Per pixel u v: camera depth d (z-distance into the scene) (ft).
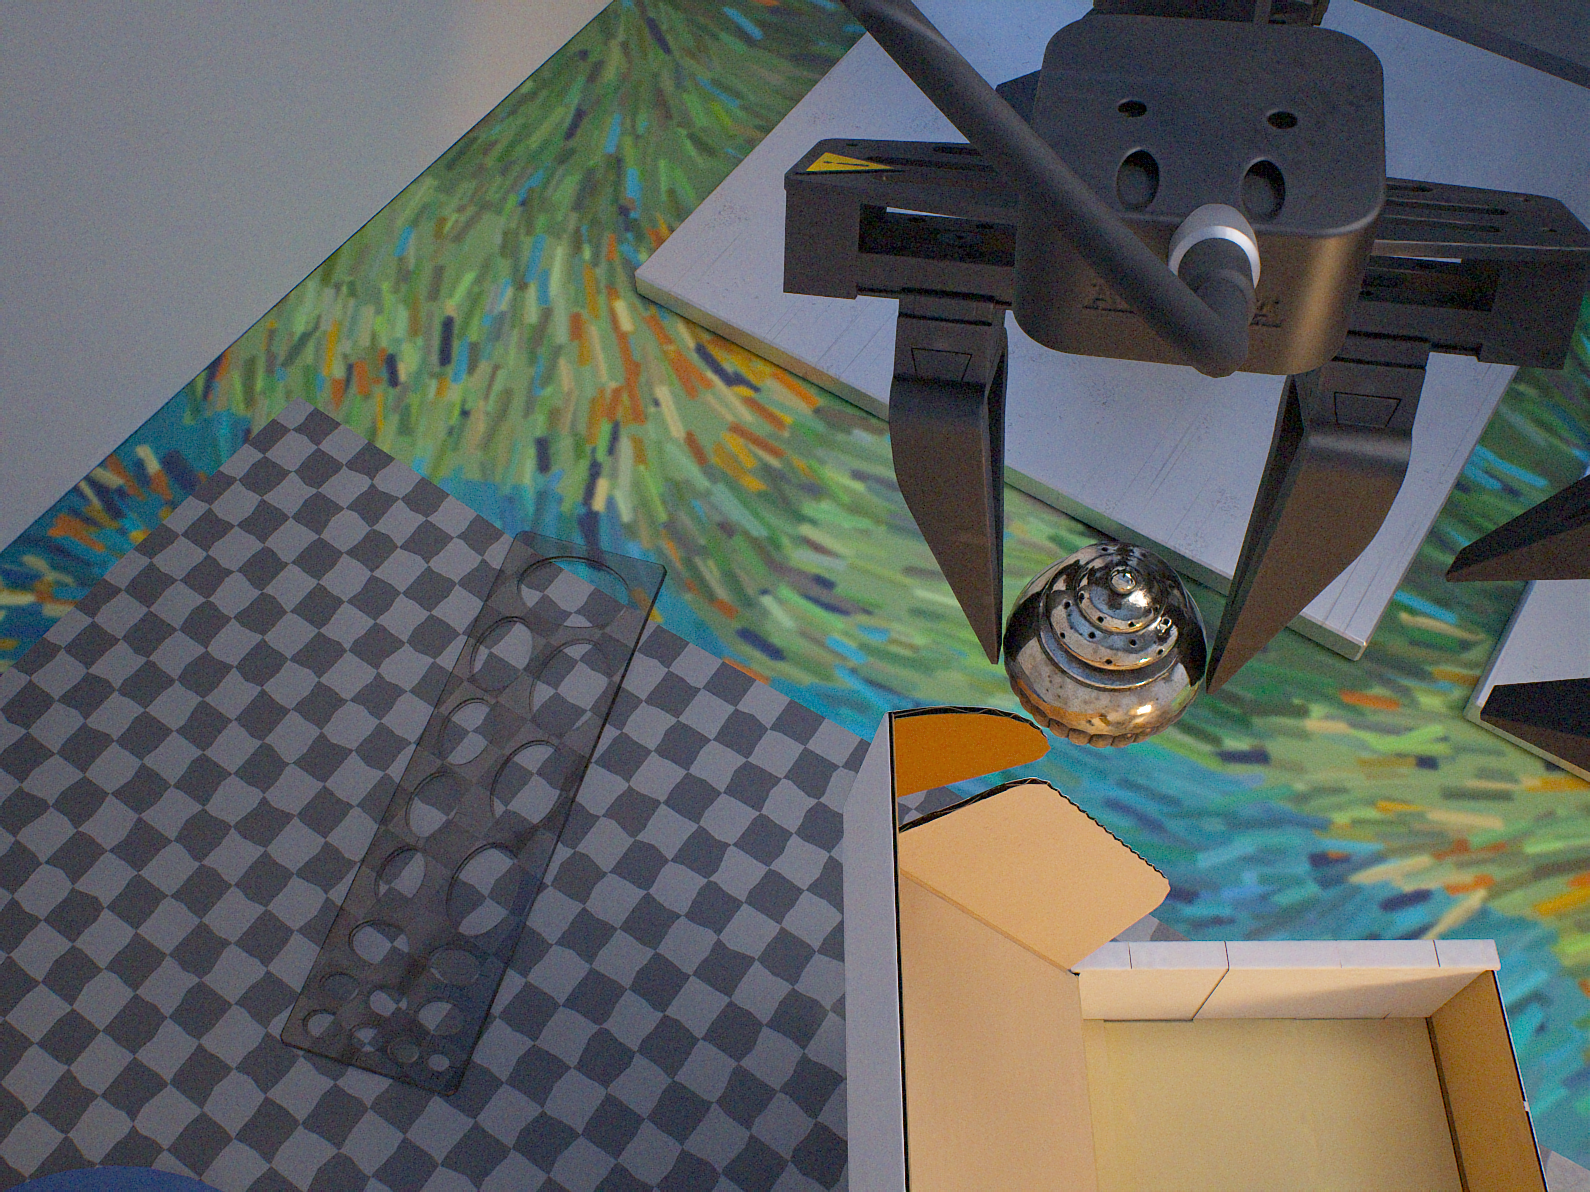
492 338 2.558
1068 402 2.402
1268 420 2.378
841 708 2.187
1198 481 2.319
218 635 2.256
